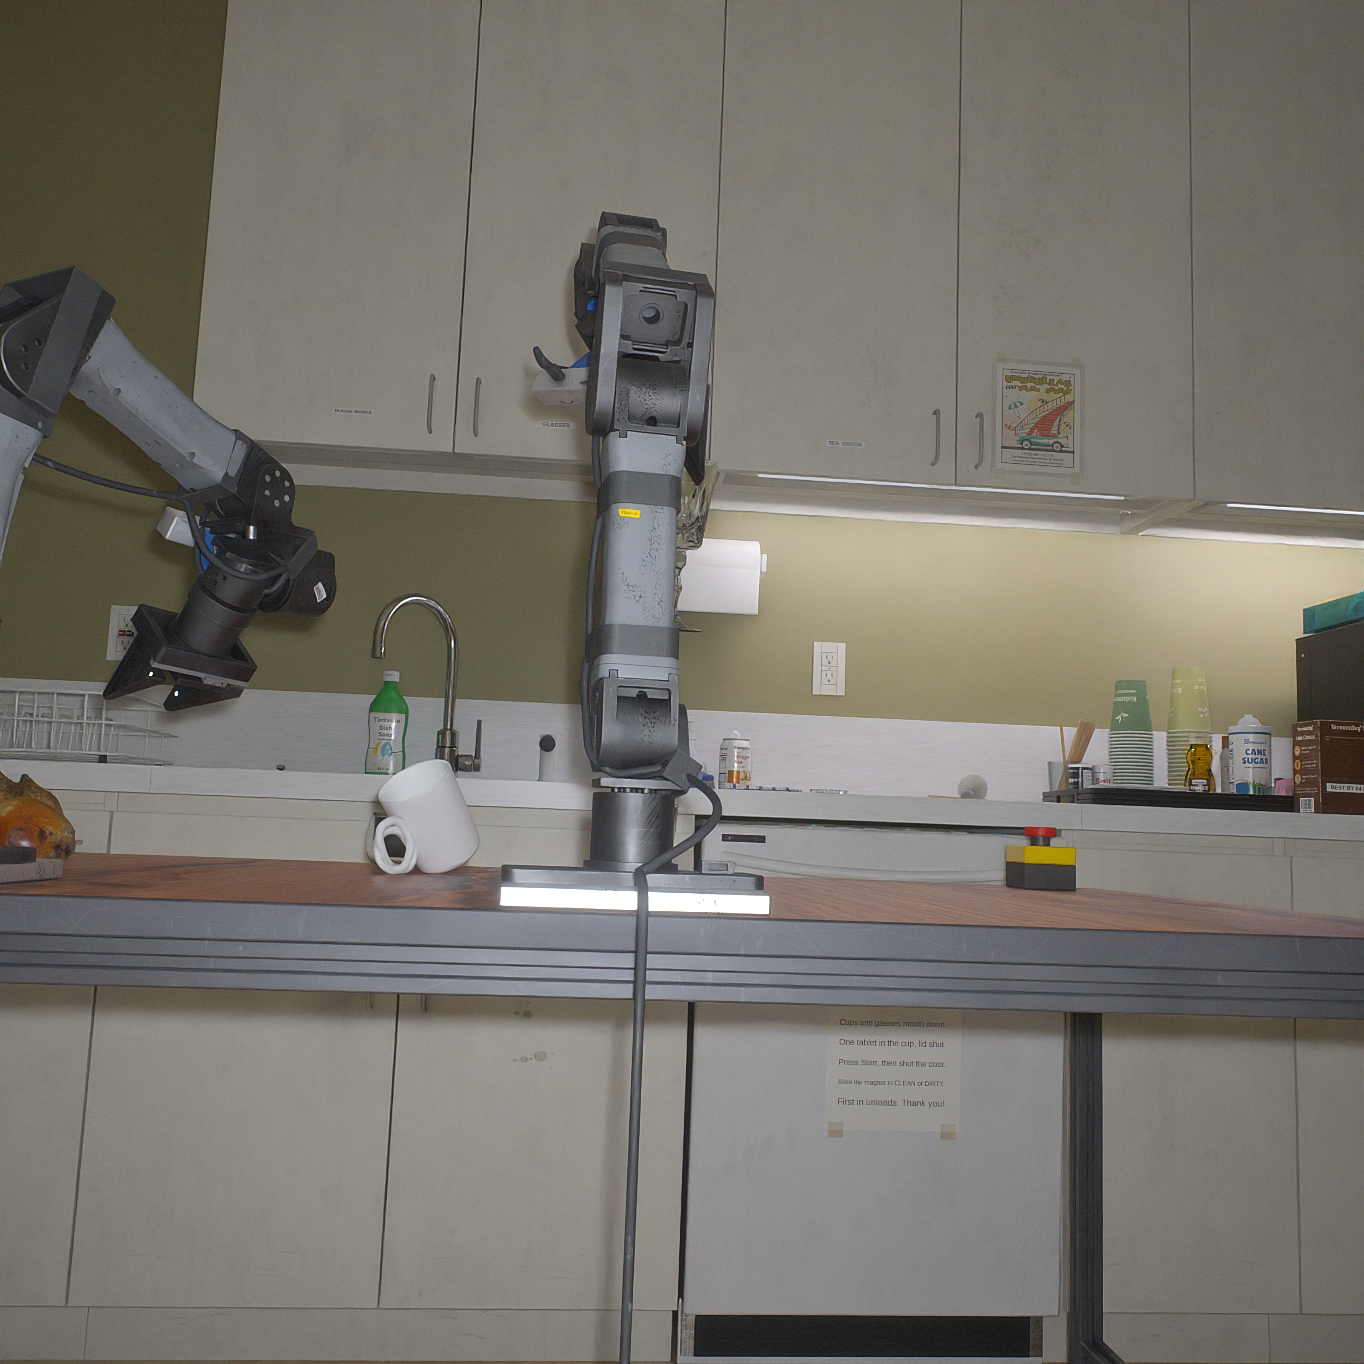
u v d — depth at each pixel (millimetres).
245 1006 1911
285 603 1197
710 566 2551
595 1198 1924
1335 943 857
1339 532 2824
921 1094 1971
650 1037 1960
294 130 2405
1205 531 2796
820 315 2457
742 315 2443
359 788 1946
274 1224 1879
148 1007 1898
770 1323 1986
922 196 2506
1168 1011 851
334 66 2428
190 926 791
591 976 826
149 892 843
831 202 2487
